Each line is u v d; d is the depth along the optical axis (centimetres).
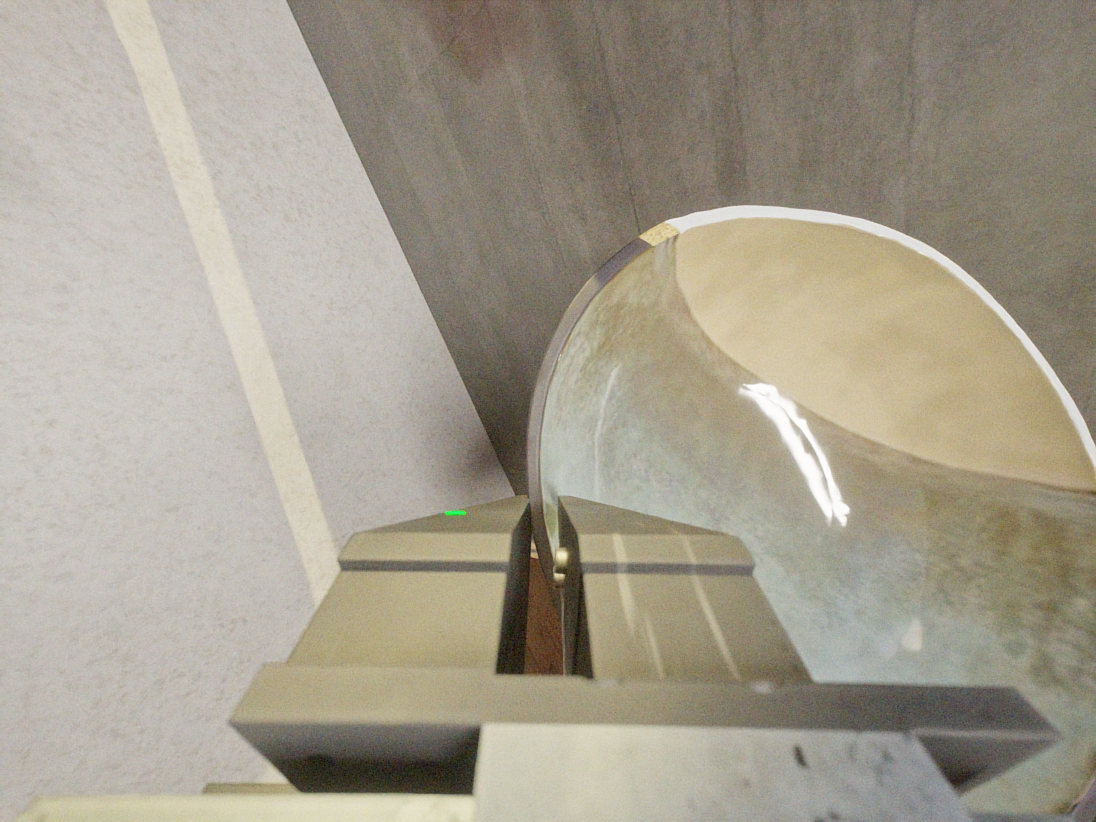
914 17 20.1
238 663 34.2
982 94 20.1
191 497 32.2
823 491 21.2
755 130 25.5
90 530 27.8
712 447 21.6
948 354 17.7
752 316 19.9
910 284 16.9
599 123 30.3
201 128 34.1
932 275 16.3
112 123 29.8
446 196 41.9
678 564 5.0
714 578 5.0
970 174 21.6
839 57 22.1
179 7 33.5
